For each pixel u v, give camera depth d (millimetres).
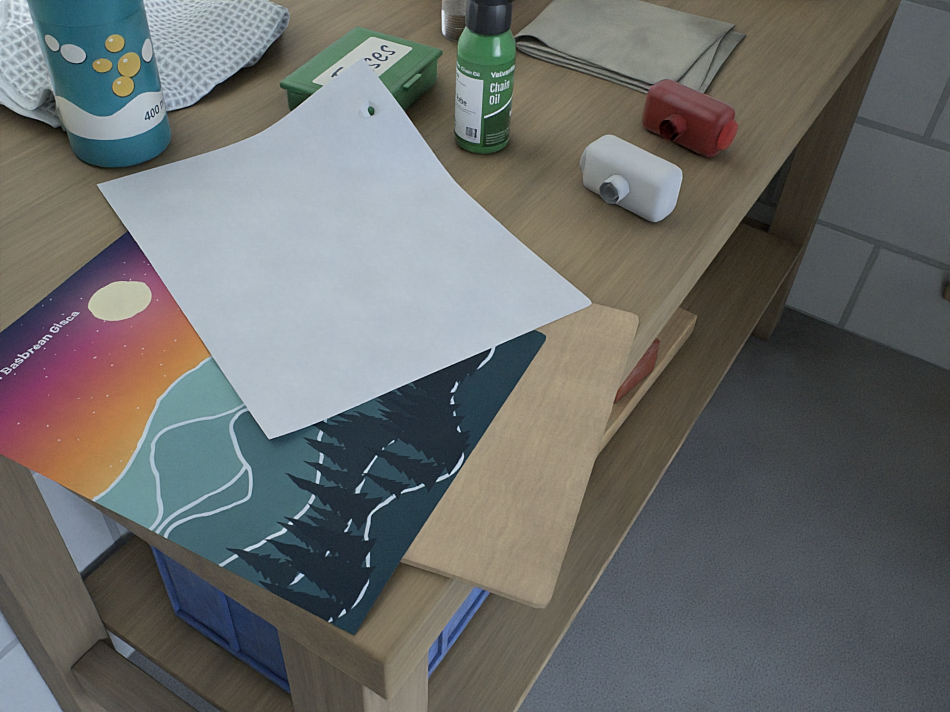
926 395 1791
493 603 1146
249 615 972
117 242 584
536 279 576
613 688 1336
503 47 626
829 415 1741
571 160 682
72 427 474
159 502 444
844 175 1717
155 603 1125
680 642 1393
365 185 646
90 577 1146
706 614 1429
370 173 654
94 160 641
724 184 669
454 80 760
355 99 671
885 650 1399
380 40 743
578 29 822
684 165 684
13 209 609
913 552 1529
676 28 832
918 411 1759
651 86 696
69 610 1038
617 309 559
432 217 622
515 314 550
